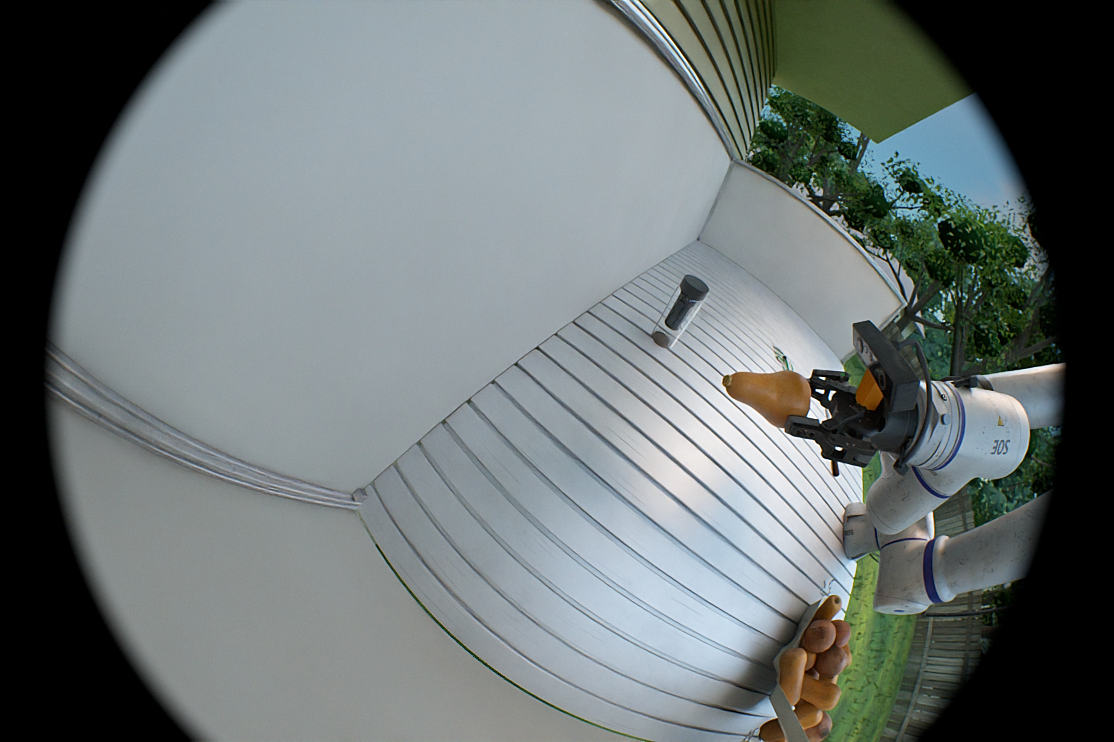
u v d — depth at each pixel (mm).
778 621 160
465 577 238
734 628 179
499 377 423
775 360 564
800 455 378
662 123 218
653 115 194
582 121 156
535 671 160
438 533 268
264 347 84
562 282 382
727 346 553
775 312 770
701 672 140
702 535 290
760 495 326
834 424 112
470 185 150
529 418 399
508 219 211
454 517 285
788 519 290
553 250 304
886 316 356
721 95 296
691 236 928
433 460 338
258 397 91
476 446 350
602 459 359
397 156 89
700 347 531
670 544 284
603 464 354
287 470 138
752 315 690
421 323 218
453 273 209
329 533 164
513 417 384
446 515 285
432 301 212
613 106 154
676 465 360
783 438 404
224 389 58
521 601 228
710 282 763
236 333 58
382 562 215
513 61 67
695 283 373
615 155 231
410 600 192
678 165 358
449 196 145
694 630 192
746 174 624
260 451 101
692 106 208
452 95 73
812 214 487
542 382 427
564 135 162
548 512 307
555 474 340
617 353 489
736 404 446
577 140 177
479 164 139
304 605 60
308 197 61
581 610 233
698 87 148
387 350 201
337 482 220
